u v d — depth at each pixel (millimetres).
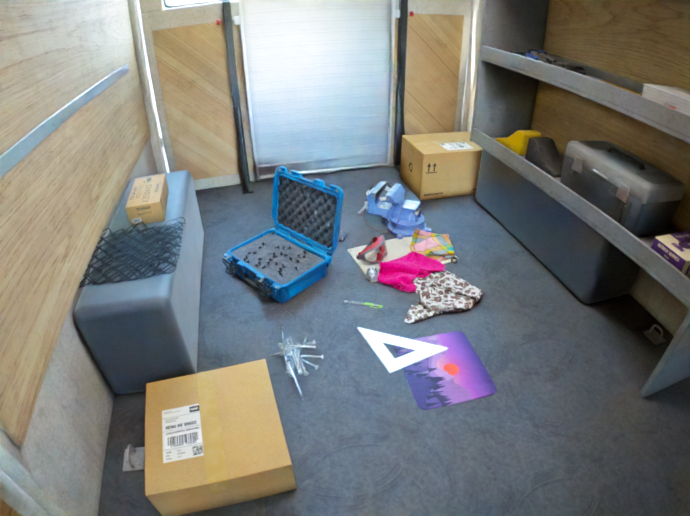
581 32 1463
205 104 2122
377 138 2422
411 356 1285
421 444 1035
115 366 1073
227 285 1594
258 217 2033
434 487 935
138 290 1025
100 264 1125
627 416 1052
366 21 2024
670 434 982
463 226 1938
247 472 849
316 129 2303
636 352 1251
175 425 941
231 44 1932
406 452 1018
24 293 729
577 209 1303
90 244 1126
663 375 1051
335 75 2153
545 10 1609
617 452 963
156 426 936
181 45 1917
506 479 938
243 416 969
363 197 2193
